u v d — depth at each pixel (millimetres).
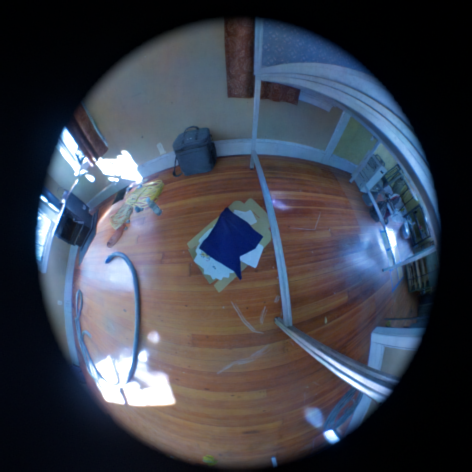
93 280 667
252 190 962
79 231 679
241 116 773
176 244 809
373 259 720
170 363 512
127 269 737
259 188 970
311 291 681
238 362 543
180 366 512
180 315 644
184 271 743
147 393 350
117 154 688
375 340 384
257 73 273
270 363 532
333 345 521
